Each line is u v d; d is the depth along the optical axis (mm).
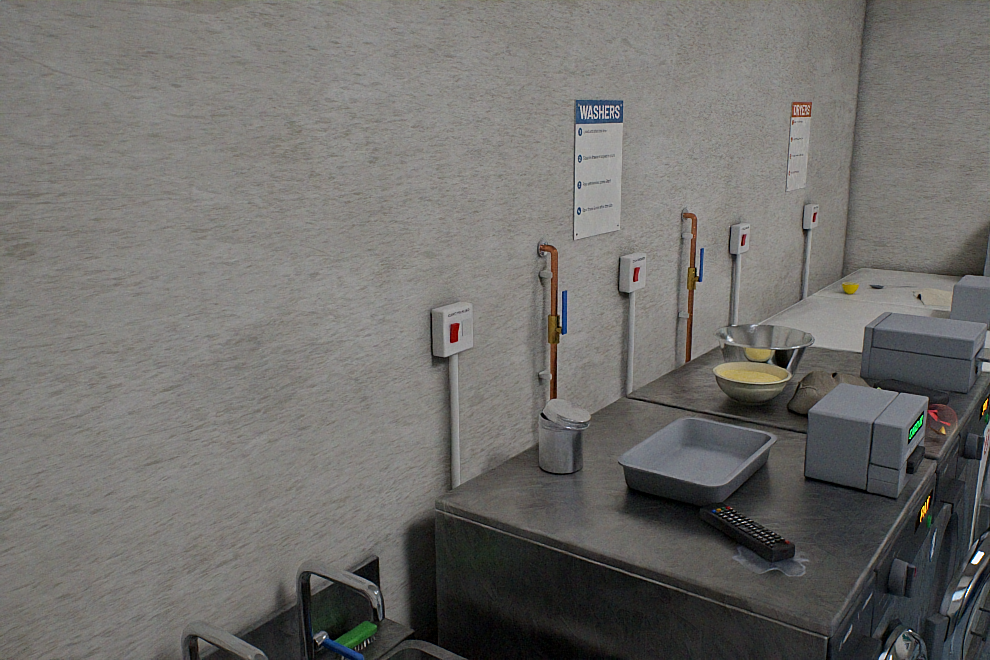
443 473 1674
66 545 1076
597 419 1906
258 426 1294
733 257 2729
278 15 1224
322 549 1437
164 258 1131
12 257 978
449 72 1531
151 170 1100
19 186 974
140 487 1148
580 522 1430
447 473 1684
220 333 1217
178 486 1195
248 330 1255
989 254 3209
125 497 1132
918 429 1581
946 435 1796
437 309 1570
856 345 2483
